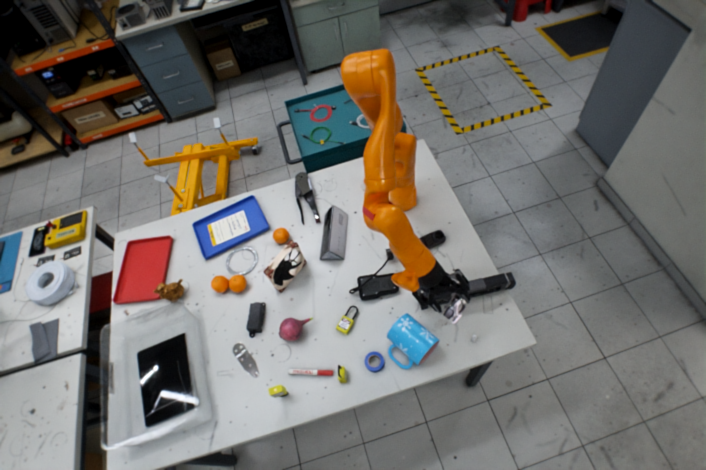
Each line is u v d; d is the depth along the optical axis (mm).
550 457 1657
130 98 3064
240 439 1113
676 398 1707
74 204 2802
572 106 2709
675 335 1847
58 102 2777
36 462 1158
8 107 3262
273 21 3093
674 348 1817
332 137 1724
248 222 1513
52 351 1349
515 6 3239
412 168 1275
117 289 1415
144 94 3078
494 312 1217
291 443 1815
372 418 1831
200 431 1137
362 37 3072
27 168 3082
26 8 2368
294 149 2812
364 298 1274
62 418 1222
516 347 1154
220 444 1112
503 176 2466
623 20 1957
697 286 1862
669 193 1866
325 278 1351
